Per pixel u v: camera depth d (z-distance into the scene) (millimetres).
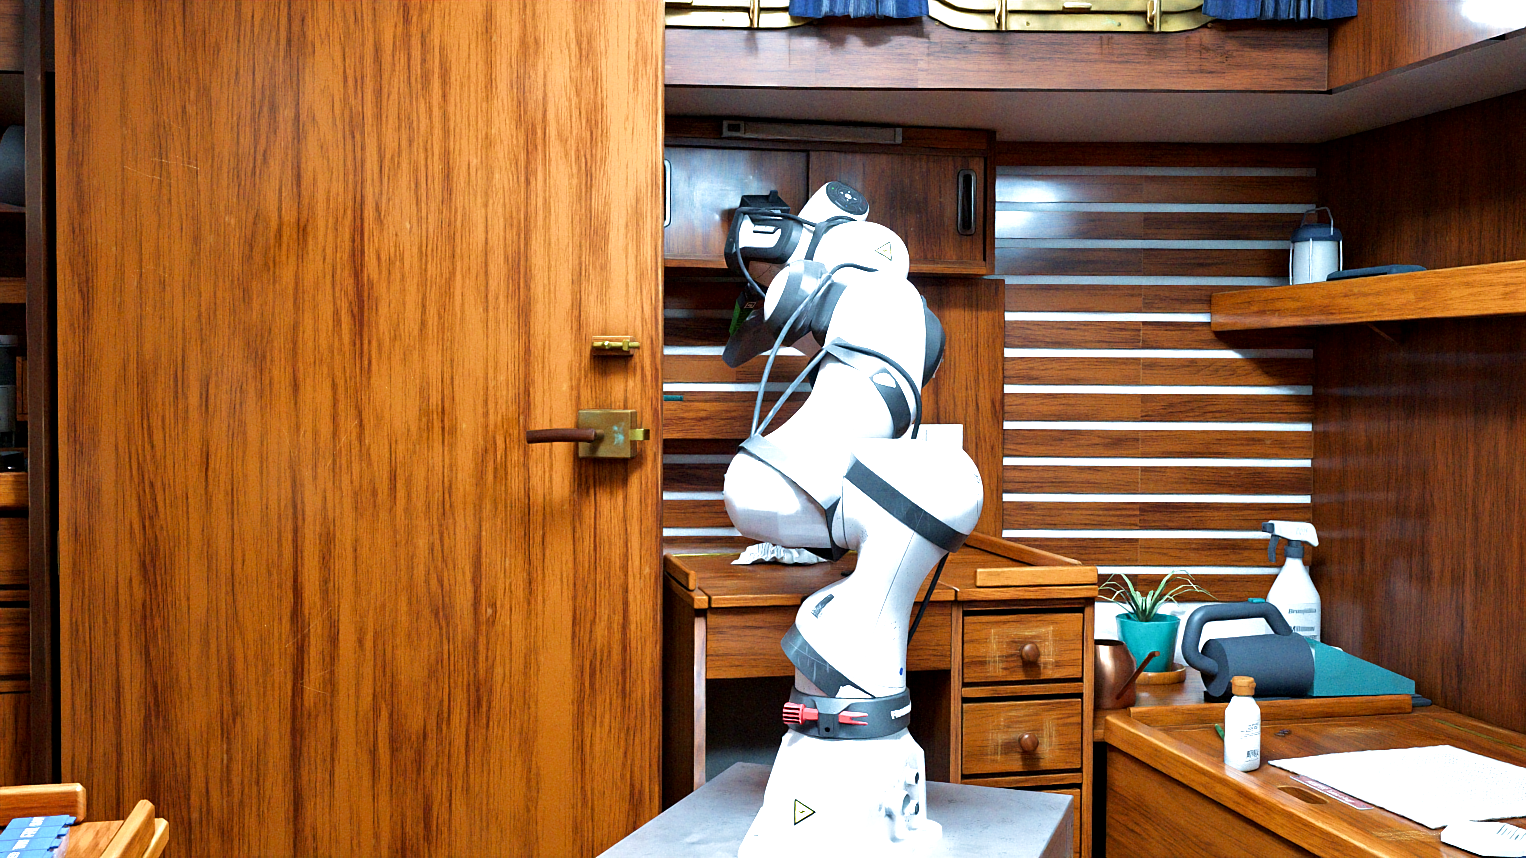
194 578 1960
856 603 1415
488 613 1896
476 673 1901
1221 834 1813
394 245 1901
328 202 1914
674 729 2148
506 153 1873
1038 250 2607
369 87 1900
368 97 1900
